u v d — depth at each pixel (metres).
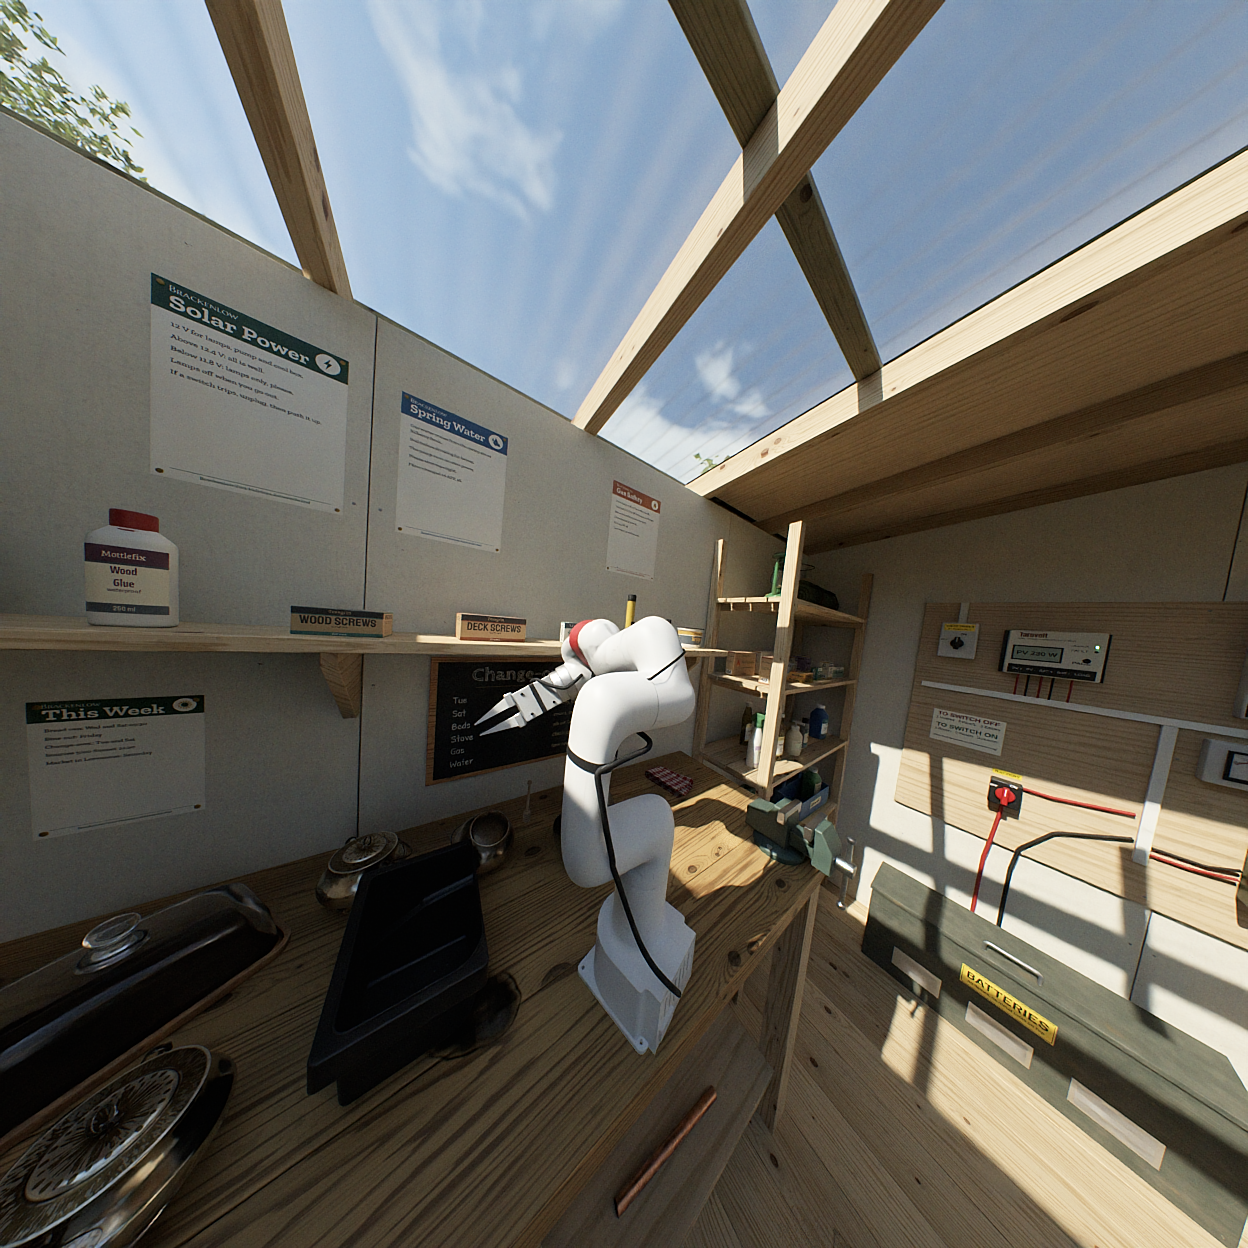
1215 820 0.801
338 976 0.306
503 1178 0.251
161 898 0.447
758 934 0.485
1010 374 0.660
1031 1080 0.874
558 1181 0.252
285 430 0.476
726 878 0.593
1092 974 0.952
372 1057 0.270
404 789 0.635
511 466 0.697
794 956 0.734
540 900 0.510
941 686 1.261
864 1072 0.884
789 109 0.329
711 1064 0.762
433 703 0.645
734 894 0.557
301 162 0.358
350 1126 0.269
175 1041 0.307
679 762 1.097
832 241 0.467
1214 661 0.812
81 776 0.397
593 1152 0.271
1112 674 0.941
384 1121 0.273
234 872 0.495
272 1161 0.247
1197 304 0.510
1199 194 0.382
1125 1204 0.691
